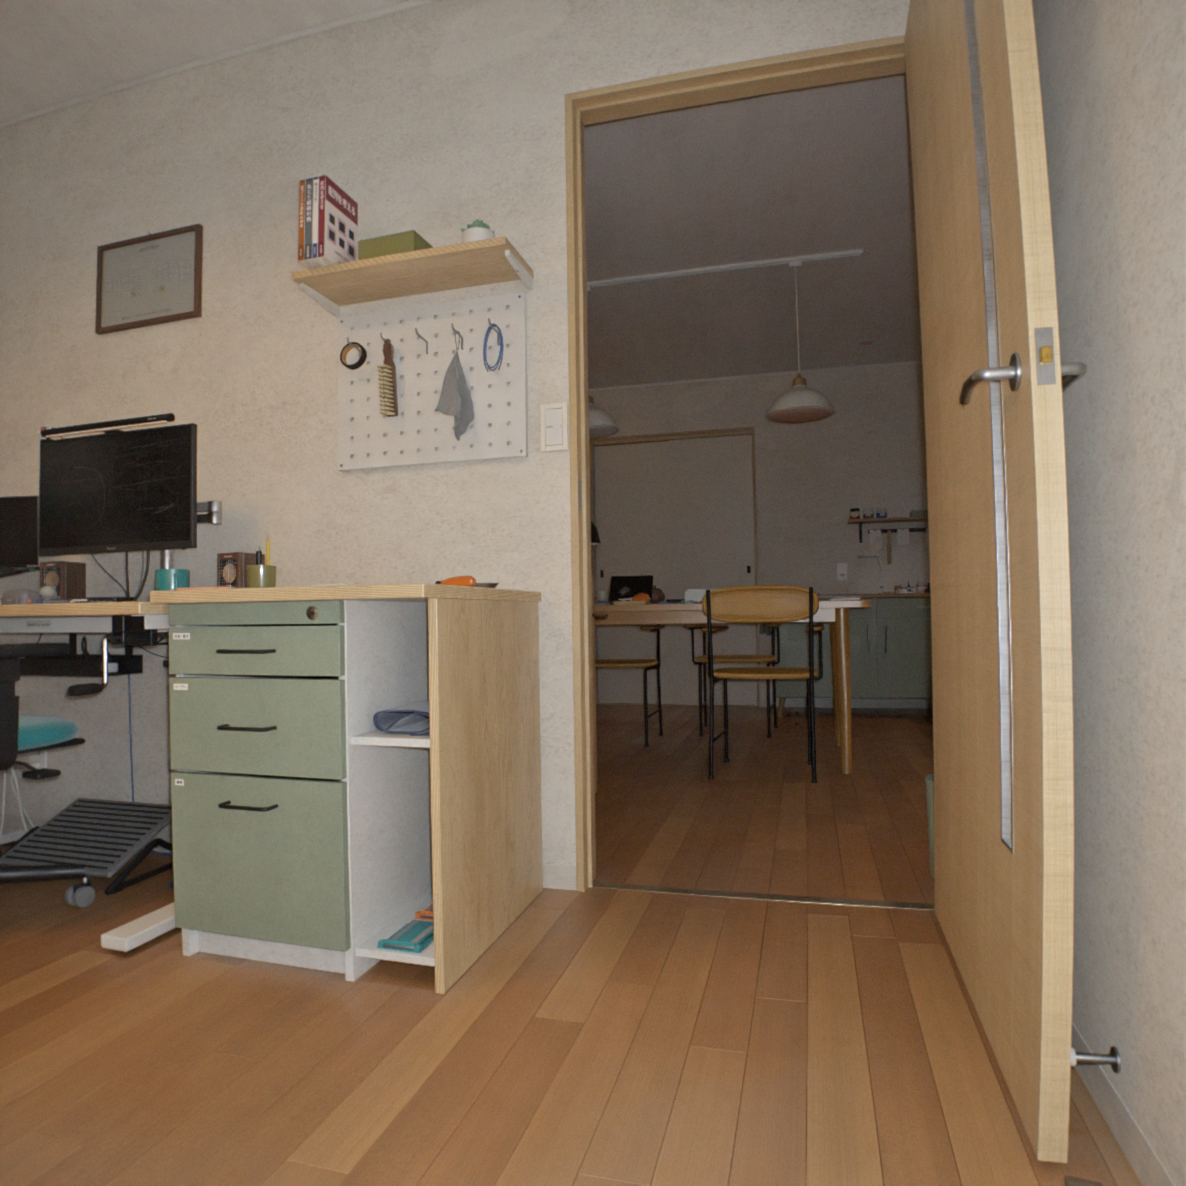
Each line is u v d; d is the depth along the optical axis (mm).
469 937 1503
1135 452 892
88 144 2410
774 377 5626
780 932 1642
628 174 3022
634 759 3670
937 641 1633
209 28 2162
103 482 2042
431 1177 915
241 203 2238
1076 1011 1103
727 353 5193
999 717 1111
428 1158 950
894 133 2744
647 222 3410
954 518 1418
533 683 1897
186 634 1529
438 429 2028
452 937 1431
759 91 1932
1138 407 878
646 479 5915
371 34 2134
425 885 1729
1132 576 912
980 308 1154
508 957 1545
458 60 2059
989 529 1151
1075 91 1010
